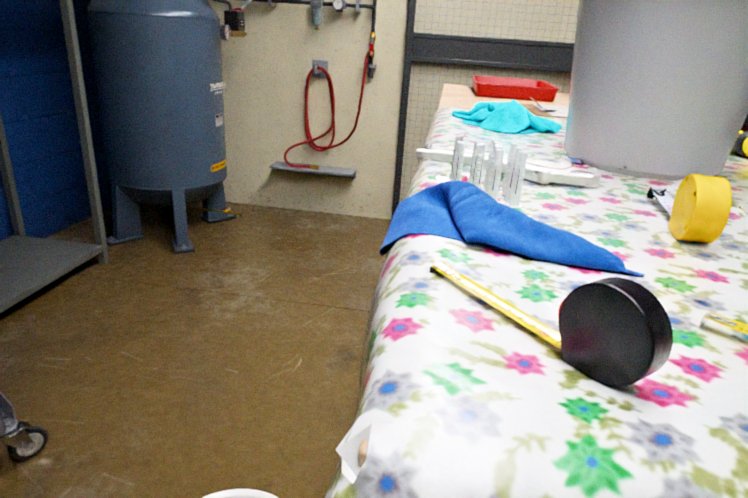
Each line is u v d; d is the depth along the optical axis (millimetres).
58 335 1957
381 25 2990
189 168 2655
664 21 629
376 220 3382
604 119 714
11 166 2447
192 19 2436
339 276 2578
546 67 2895
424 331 297
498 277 382
